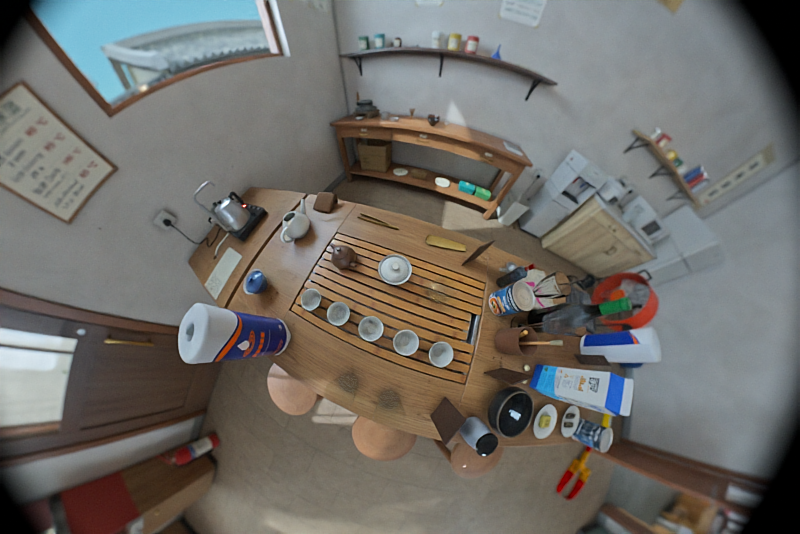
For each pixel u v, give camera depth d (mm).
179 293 473
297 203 632
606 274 923
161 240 337
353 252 452
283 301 417
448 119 1053
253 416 640
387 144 1460
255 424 611
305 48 449
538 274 429
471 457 329
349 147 1631
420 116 1124
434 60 614
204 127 330
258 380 789
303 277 455
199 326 138
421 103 1000
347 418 721
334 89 922
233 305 402
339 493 407
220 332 164
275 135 751
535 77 380
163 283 374
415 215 1503
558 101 442
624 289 560
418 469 524
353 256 447
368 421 443
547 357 307
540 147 831
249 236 549
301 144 1005
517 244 1346
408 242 511
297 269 469
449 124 1036
